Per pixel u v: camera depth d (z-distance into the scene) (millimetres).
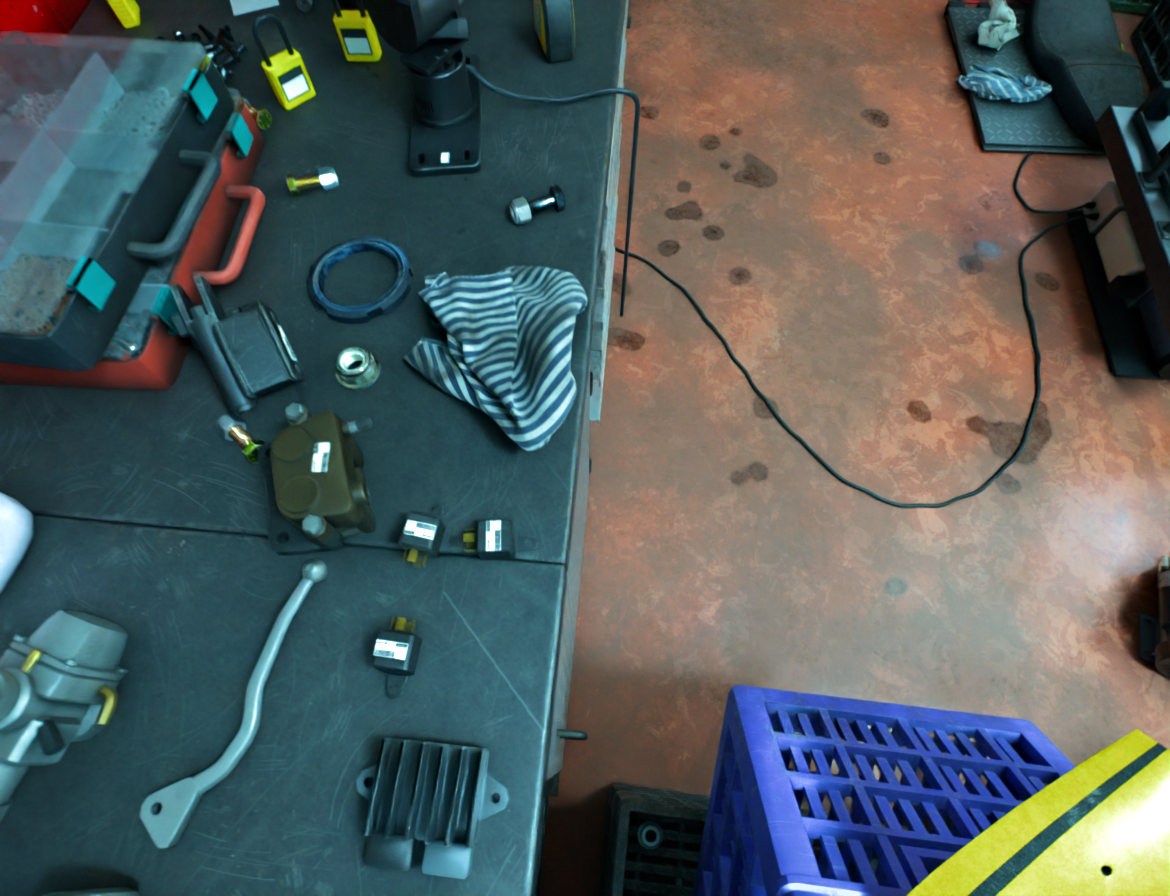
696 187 1821
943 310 1632
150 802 427
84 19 801
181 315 528
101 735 455
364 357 561
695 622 1327
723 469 1465
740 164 1855
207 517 522
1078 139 1840
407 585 495
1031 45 1956
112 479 537
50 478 539
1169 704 1240
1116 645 1287
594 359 1158
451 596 491
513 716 455
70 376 556
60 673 407
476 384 530
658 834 961
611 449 1491
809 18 2127
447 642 477
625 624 1328
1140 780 423
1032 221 1747
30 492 534
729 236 1744
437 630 481
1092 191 1788
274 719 457
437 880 415
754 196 1803
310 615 487
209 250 611
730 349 1586
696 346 1601
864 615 1324
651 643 1311
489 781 432
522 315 537
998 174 1821
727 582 1359
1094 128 1785
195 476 537
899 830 539
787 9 2149
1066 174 1816
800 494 1436
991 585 1343
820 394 1539
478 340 539
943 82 1985
